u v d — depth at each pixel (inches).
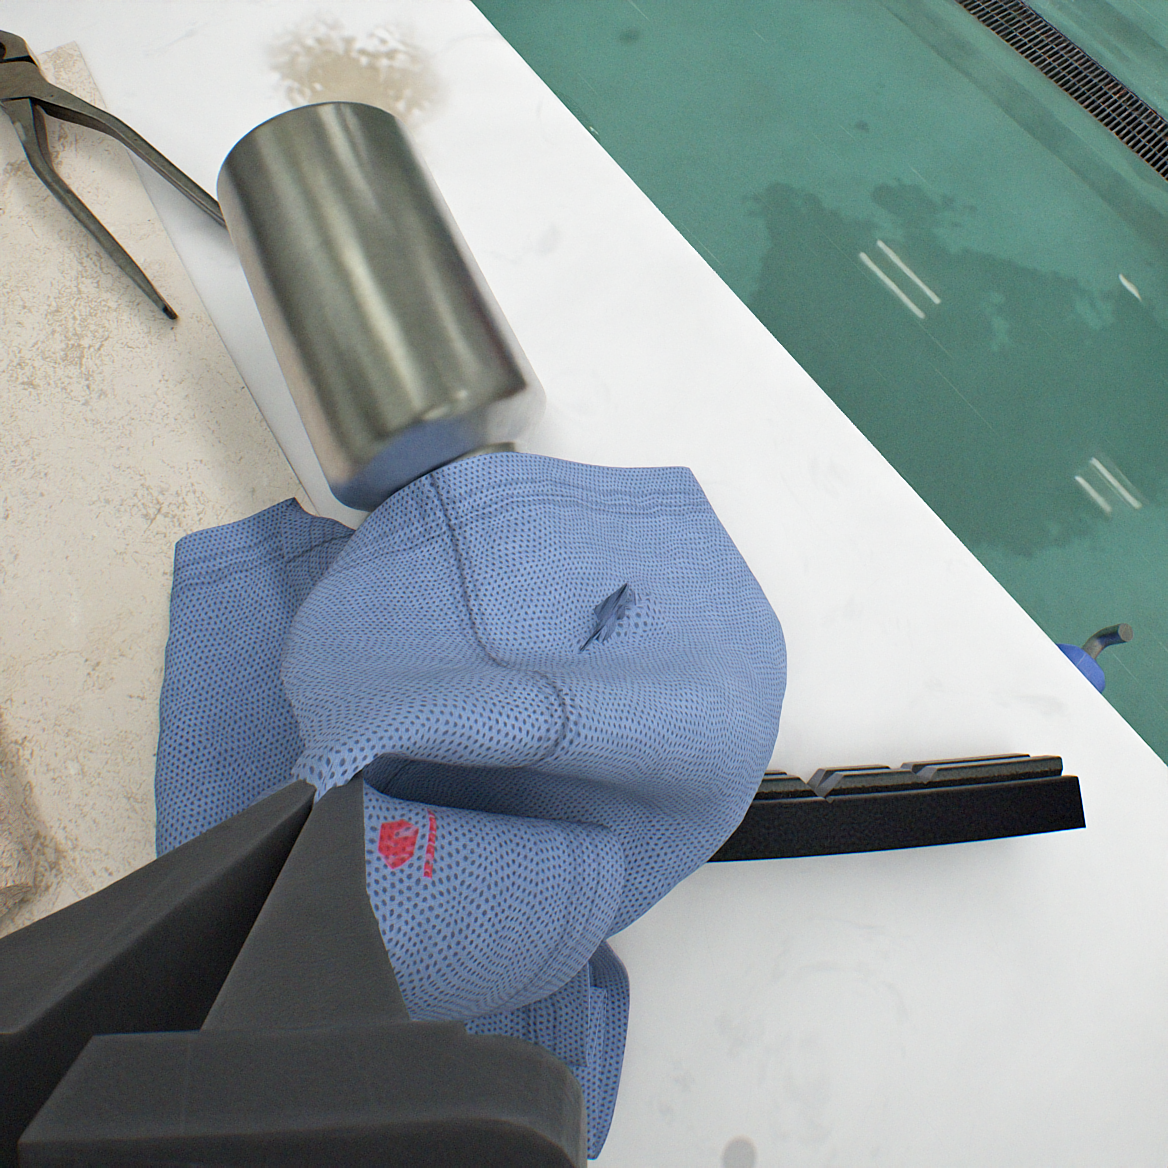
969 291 54.64
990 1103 7.61
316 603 6.73
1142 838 9.40
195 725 7.59
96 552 8.72
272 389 10.36
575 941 5.38
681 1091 7.25
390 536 7.84
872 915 8.47
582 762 5.27
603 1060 7.17
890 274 54.07
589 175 13.34
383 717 4.14
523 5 61.37
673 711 6.16
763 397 11.80
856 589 10.54
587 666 6.70
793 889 8.48
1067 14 75.54
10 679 7.81
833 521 11.00
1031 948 8.53
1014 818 7.94
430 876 4.22
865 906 8.51
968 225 57.85
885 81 64.48
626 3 63.66
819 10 67.83
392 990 2.16
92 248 10.75
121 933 2.29
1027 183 61.47
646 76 59.59
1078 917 8.79
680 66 60.84
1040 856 9.11
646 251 12.76
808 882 8.55
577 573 7.88
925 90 64.88
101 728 7.80
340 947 2.35
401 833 4.19
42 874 6.98
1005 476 47.67
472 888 4.48
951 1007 8.07
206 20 13.60
